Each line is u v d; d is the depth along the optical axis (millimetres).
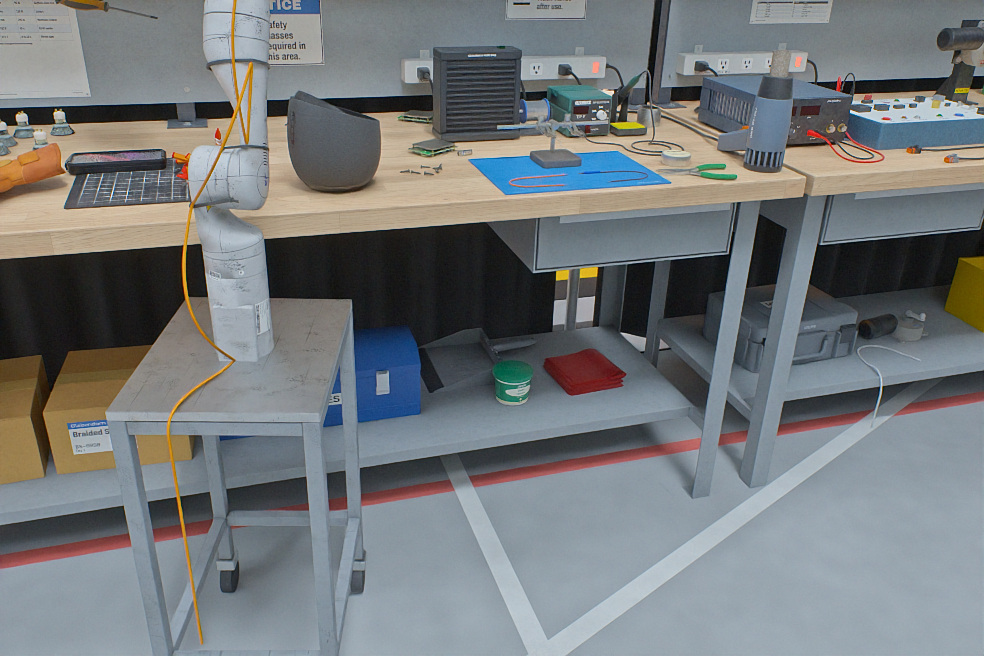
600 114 1986
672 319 2665
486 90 1917
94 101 1944
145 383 1272
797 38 2424
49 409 1802
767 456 2187
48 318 2287
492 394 2221
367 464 1965
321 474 1257
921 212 1991
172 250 2294
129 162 1637
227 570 1800
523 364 2196
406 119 2125
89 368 1963
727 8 2319
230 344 1327
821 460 2343
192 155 1222
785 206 1959
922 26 2534
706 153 1914
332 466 1938
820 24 2427
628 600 1844
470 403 2177
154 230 1405
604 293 2561
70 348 2372
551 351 2447
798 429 2481
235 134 1945
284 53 2021
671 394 2247
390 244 2542
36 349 2300
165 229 1410
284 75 2044
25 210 1435
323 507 1283
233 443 1986
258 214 1452
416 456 1998
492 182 1658
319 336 1426
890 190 1892
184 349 1371
